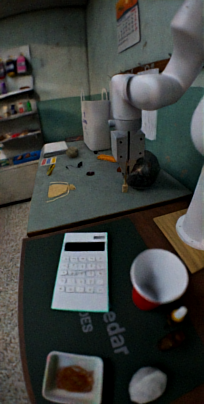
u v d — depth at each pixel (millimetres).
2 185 1579
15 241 1343
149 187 559
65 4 751
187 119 458
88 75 1462
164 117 574
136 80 233
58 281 273
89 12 837
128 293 263
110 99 957
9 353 596
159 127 628
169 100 251
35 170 1614
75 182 611
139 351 179
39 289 271
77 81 1475
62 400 102
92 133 844
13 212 1697
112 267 310
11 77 1198
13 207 1777
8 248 1274
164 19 304
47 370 139
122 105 303
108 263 318
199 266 286
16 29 842
